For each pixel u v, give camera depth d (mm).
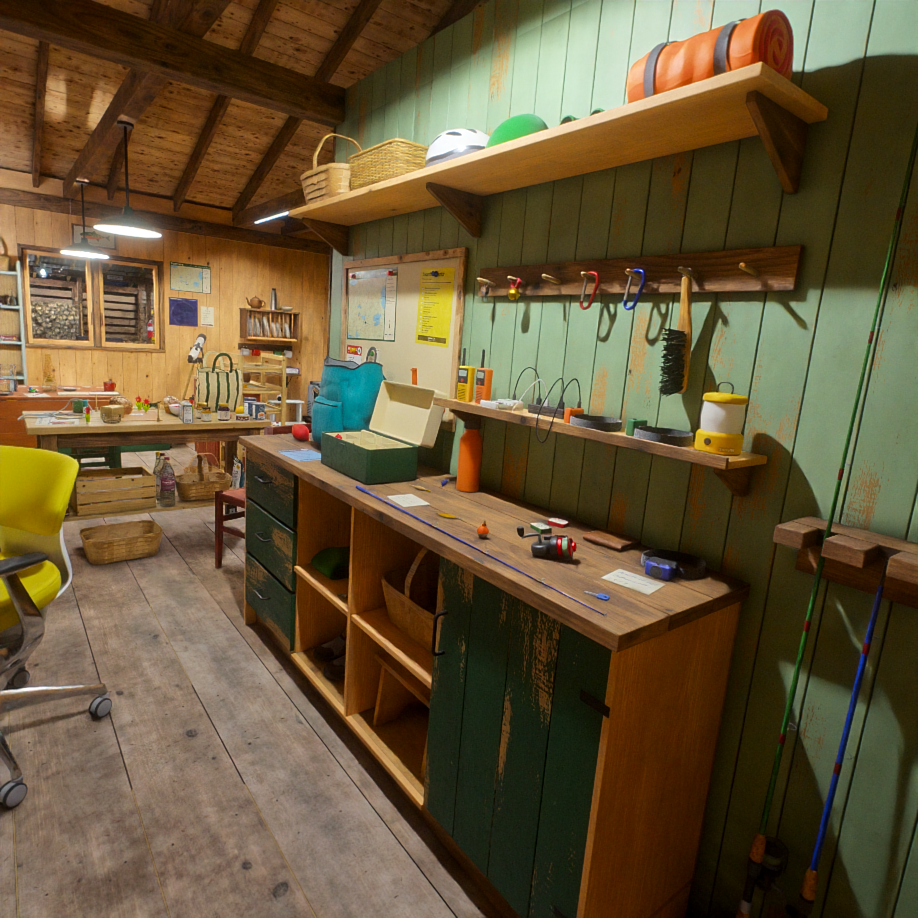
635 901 1311
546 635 1218
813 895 1138
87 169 4492
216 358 3985
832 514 1106
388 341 2467
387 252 2452
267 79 2442
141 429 3419
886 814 1147
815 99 1171
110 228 3518
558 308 1733
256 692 2290
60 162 5476
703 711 1333
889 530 1116
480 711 1408
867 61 1099
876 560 1061
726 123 1207
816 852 1133
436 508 1738
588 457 1677
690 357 1414
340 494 1871
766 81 1014
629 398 1557
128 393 6366
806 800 1263
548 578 1274
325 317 7548
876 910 1170
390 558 1979
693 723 1314
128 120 3296
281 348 7260
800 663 1153
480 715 1409
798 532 1102
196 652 2536
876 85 1090
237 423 3746
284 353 7295
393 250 2416
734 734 1383
